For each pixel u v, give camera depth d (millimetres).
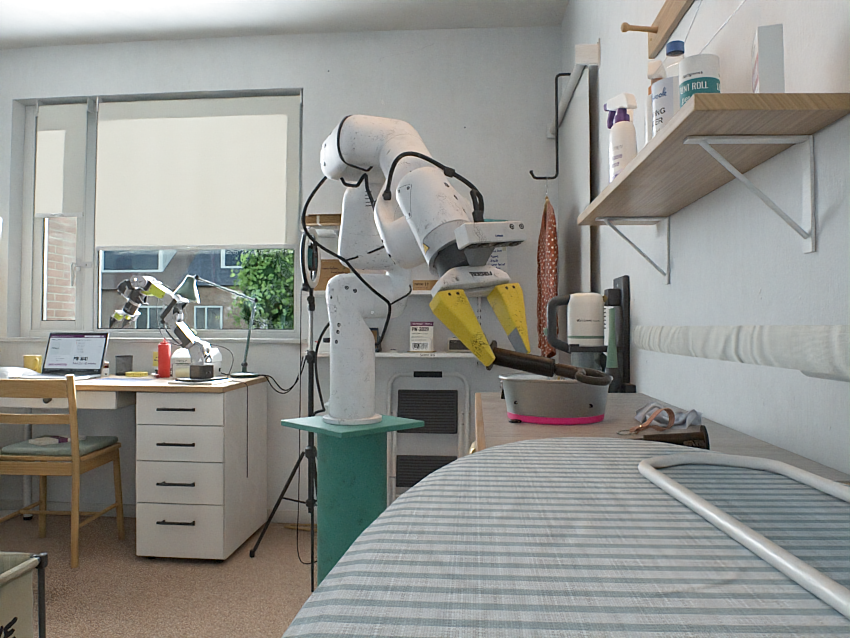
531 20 3115
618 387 1736
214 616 2154
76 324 3442
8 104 3374
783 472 446
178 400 2640
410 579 267
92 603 2235
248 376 3037
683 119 760
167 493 2636
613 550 302
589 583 263
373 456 1321
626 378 1788
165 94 3341
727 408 1094
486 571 276
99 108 3366
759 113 729
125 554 2733
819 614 230
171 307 2764
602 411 1104
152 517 2639
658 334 455
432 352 2995
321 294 2967
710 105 720
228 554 2666
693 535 323
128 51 3330
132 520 3219
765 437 947
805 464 747
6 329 3349
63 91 3352
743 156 915
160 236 3321
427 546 308
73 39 3289
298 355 3233
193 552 2624
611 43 2014
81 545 2834
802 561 262
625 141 1336
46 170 3375
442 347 3182
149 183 3333
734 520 318
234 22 3132
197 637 2003
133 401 2804
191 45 3305
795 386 858
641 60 1653
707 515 341
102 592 2332
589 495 402
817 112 721
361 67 3238
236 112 3311
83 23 3114
